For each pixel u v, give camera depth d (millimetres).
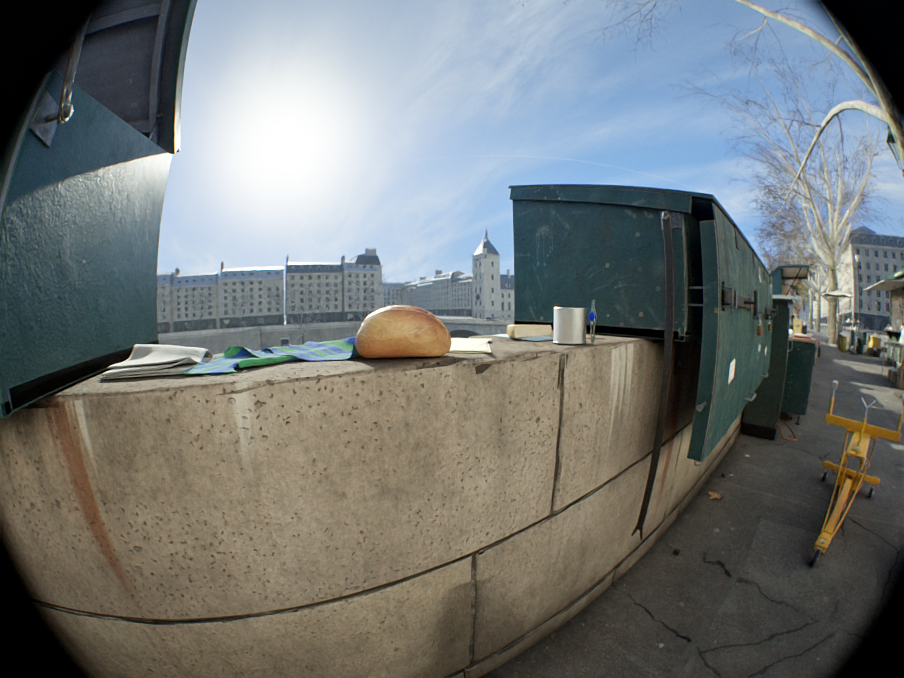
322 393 386
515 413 563
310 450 381
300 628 370
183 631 254
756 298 759
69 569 145
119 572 209
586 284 980
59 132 106
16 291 102
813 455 1374
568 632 745
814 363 4599
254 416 340
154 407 268
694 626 619
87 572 169
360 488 421
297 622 367
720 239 627
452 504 509
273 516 355
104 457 222
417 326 478
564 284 1055
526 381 569
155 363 341
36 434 149
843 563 465
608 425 742
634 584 901
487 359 526
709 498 1322
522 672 614
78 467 194
